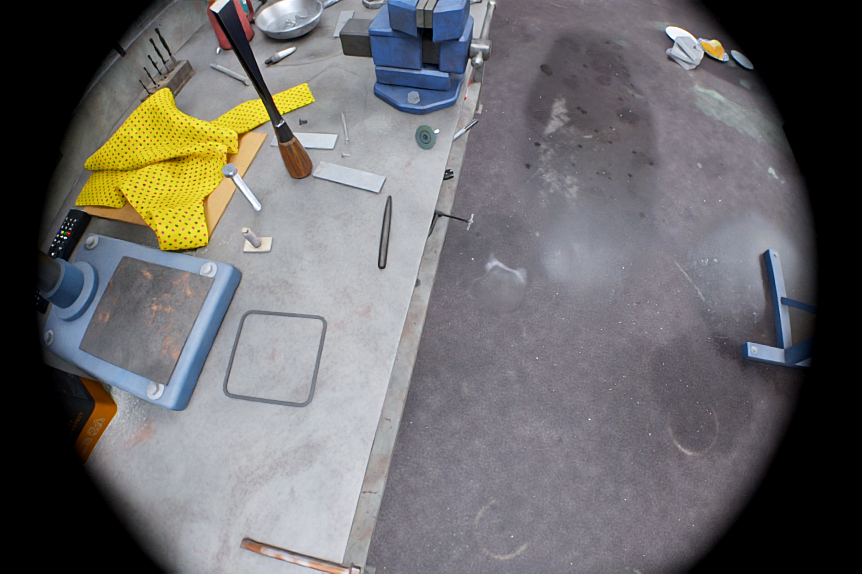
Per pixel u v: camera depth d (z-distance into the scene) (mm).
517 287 1363
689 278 1362
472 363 1246
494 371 1233
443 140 543
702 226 1465
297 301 436
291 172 500
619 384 1200
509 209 1515
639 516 1019
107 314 396
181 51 694
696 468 1067
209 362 406
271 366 403
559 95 1822
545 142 1675
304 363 404
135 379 365
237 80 629
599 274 1378
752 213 1494
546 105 1788
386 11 506
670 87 1868
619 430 1136
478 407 1184
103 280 420
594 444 1122
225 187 511
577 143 1671
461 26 457
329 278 448
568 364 1236
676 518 1005
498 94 1827
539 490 1071
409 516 1050
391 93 569
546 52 1992
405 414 1180
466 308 1332
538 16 2175
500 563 985
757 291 1328
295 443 368
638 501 1039
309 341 415
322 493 347
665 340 1259
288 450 365
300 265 457
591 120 1740
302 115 576
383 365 401
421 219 482
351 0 742
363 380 395
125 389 362
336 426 375
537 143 1673
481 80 1600
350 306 432
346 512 339
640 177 1581
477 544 1011
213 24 627
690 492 1036
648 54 2007
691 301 1320
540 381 1214
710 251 1412
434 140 517
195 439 368
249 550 317
